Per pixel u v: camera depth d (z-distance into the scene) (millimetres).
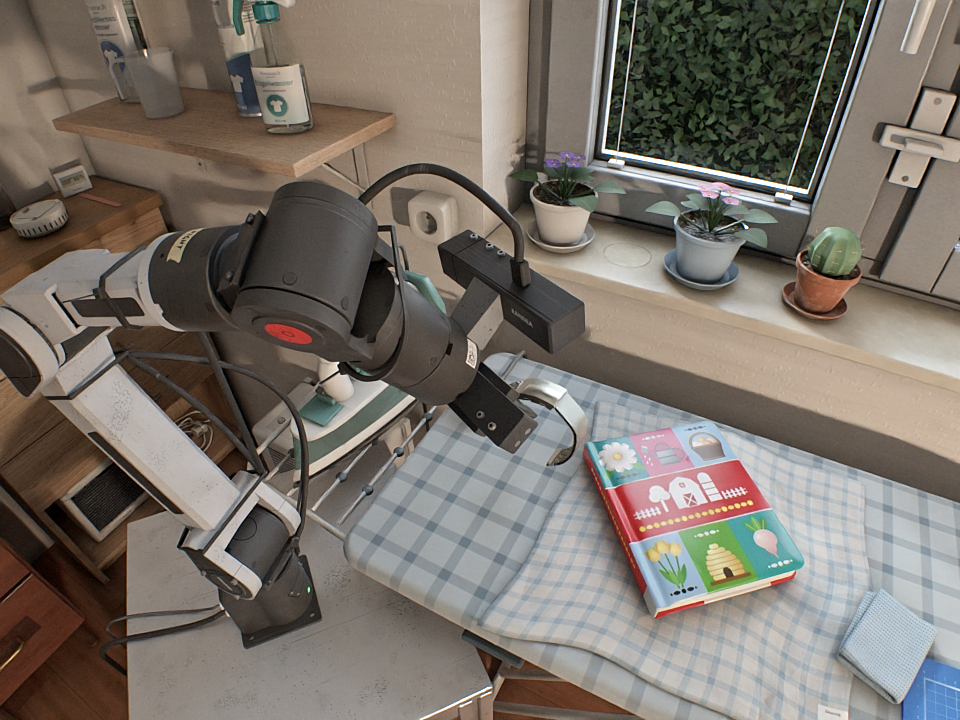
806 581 532
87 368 419
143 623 599
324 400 651
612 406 723
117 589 1426
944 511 586
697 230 753
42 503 1191
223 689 548
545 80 829
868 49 599
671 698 458
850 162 678
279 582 553
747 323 720
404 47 744
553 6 741
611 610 519
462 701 543
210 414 496
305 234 255
